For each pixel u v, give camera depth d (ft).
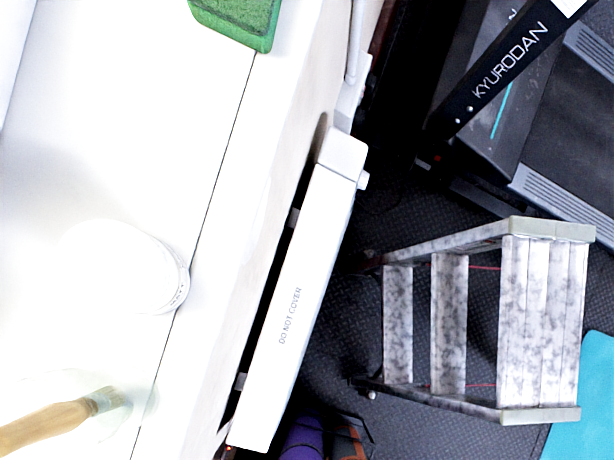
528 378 2.767
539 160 4.572
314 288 2.454
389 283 3.823
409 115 4.480
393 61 4.332
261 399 2.474
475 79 2.881
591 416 6.008
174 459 1.218
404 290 3.880
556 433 5.858
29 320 1.044
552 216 4.903
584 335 5.732
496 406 2.769
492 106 4.062
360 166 2.414
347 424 4.484
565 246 2.671
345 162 2.381
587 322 5.708
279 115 1.137
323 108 2.425
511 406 2.765
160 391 1.166
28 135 0.980
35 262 1.027
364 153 2.408
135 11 1.000
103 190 1.044
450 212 4.818
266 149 1.141
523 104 4.241
